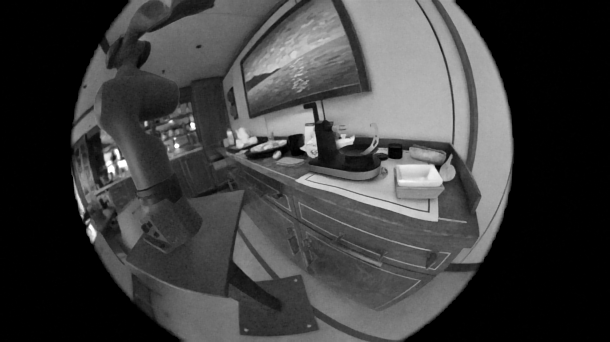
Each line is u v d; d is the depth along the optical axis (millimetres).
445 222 105
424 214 153
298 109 932
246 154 889
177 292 358
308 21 573
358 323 218
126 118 104
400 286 158
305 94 815
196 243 189
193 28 644
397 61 374
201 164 2028
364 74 492
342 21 433
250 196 905
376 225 205
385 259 206
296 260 693
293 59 781
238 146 1188
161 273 85
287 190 423
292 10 587
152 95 161
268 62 979
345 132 712
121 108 89
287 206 495
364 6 327
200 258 153
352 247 288
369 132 603
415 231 139
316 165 422
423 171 226
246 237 1175
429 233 115
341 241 316
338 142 558
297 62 767
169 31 491
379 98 509
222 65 1679
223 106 2198
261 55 1017
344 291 391
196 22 589
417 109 386
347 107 653
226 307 398
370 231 234
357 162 342
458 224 78
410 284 132
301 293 552
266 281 671
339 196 302
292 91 891
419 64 302
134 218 418
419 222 145
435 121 332
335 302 437
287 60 822
